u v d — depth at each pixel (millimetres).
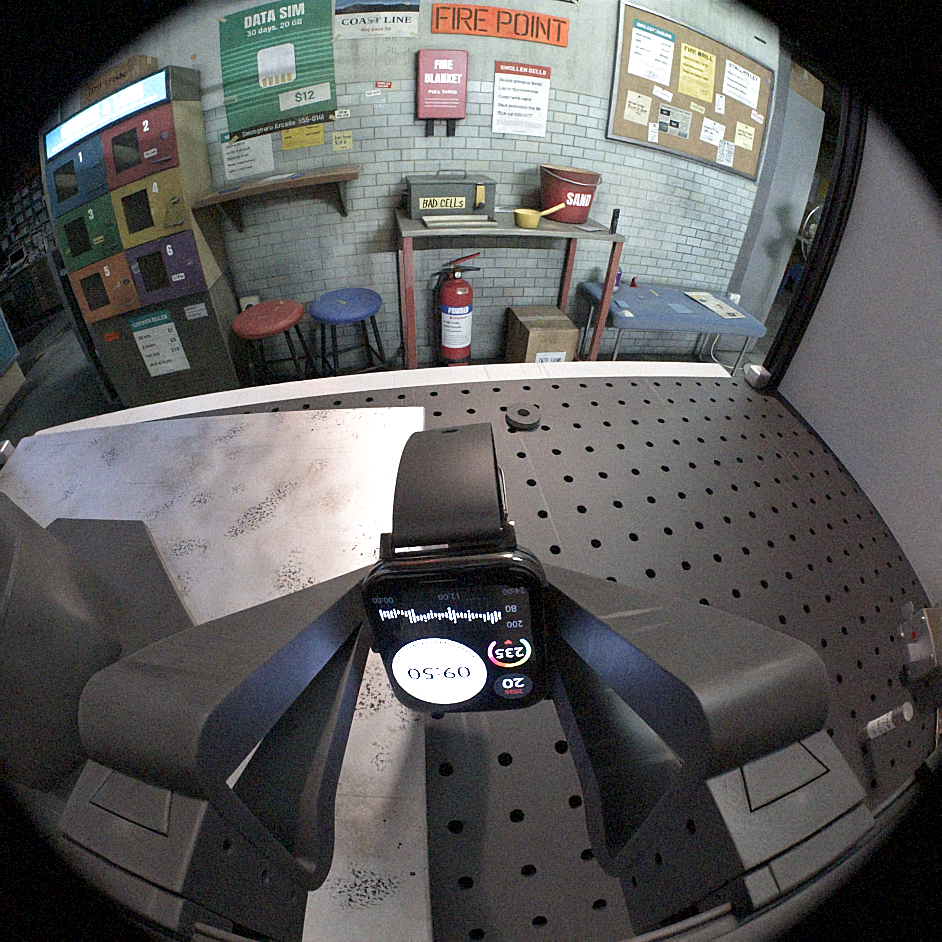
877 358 228
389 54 945
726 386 352
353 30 837
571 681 76
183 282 1170
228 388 1559
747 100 1080
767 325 2807
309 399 309
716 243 1707
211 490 223
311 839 52
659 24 843
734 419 315
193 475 230
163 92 653
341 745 70
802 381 323
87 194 787
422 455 92
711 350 2208
